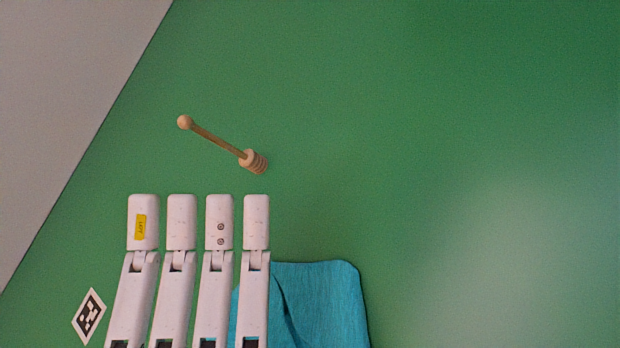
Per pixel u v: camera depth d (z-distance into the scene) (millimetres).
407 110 290
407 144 279
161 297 159
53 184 536
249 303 160
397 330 237
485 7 286
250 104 393
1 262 519
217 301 160
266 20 432
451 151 260
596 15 241
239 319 157
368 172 289
